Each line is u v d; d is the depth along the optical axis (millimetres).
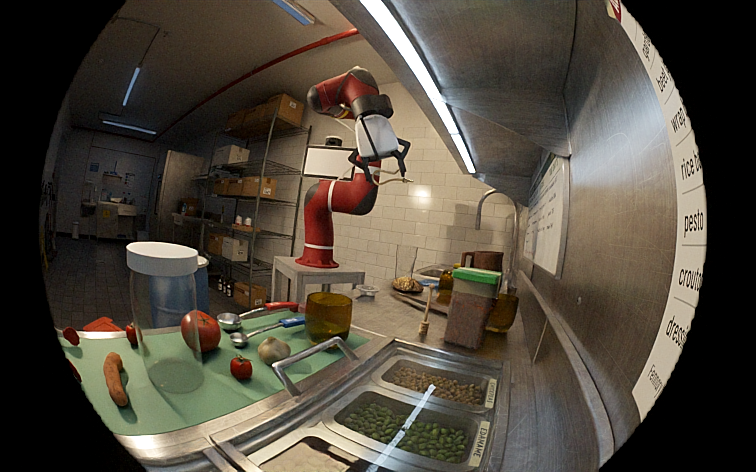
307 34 1515
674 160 54
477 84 424
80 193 2550
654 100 63
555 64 278
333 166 1172
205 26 1194
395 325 547
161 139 4230
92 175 2847
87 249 2338
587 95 217
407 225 2057
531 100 384
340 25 1409
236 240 2464
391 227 2121
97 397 59
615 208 168
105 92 1505
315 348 297
